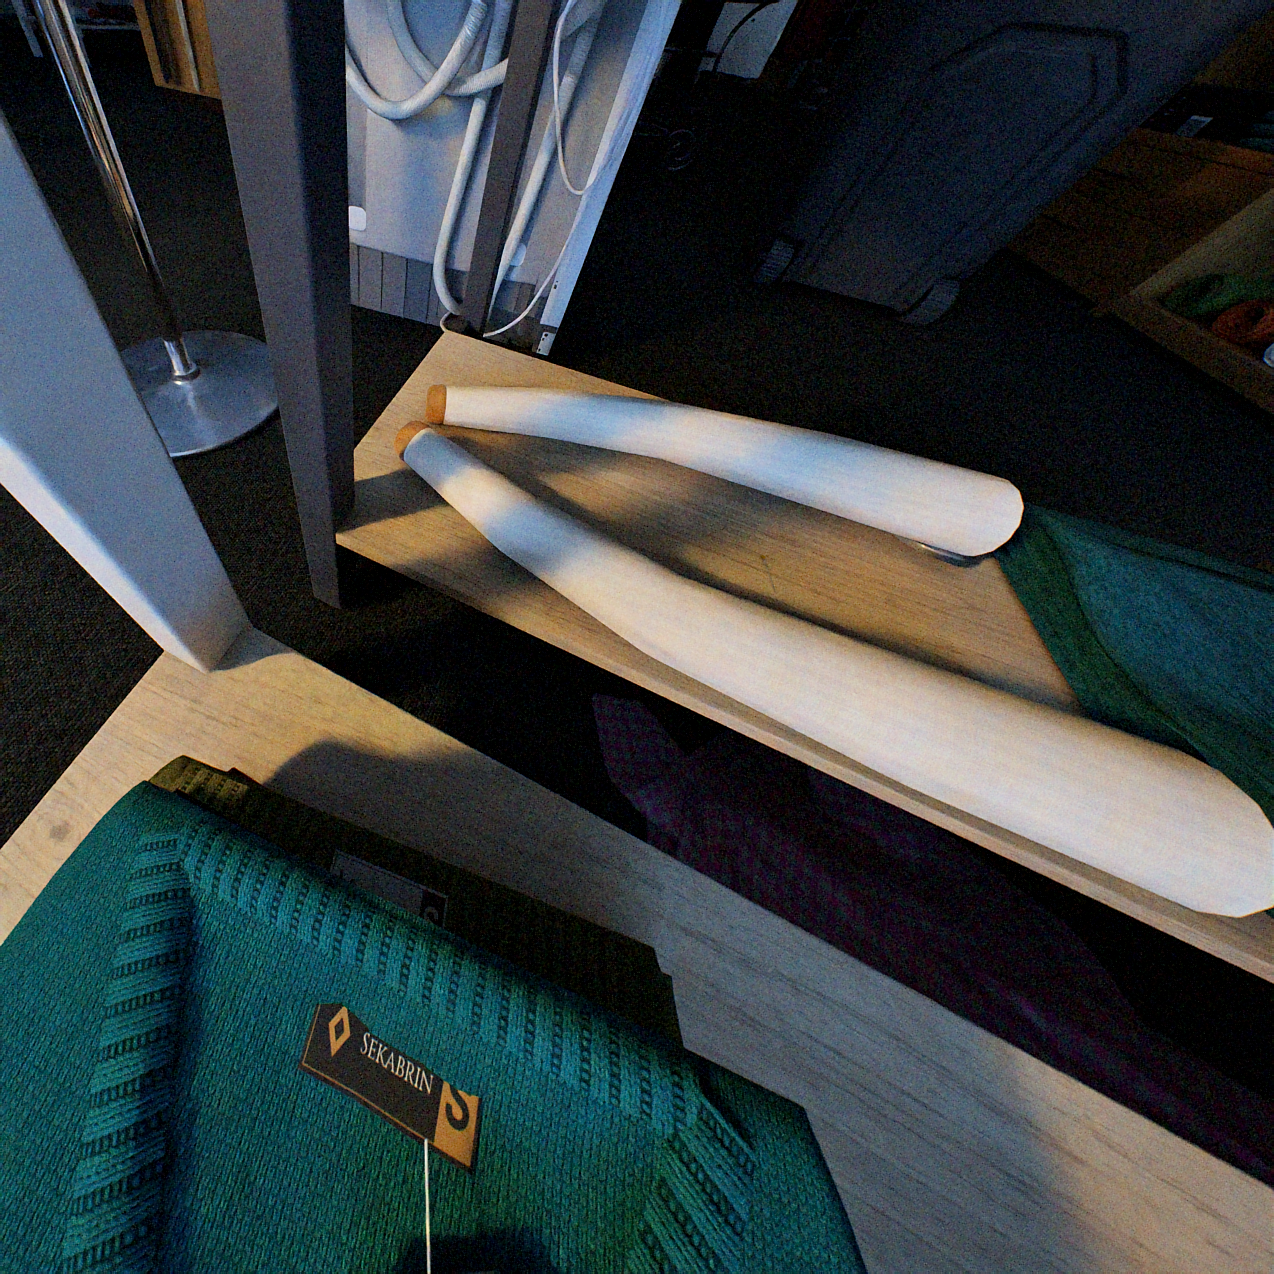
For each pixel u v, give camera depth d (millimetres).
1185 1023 360
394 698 473
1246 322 1175
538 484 463
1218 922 265
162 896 135
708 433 453
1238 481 893
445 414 481
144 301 986
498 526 369
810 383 1005
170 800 155
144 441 168
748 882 374
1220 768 286
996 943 371
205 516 610
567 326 1087
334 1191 110
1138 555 426
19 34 3893
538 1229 107
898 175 1095
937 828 420
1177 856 227
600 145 690
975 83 964
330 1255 105
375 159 812
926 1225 172
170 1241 102
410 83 716
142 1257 99
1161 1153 189
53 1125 108
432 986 128
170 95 2467
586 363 976
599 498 458
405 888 183
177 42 2242
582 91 656
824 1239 108
